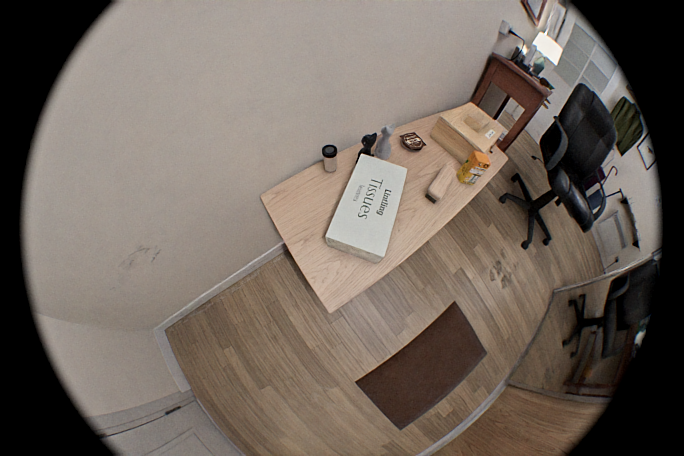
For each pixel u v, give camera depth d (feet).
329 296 1.212
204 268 1.848
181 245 1.321
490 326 2.332
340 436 1.694
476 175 1.431
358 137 1.731
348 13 0.593
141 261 1.028
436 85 1.572
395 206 1.208
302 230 1.386
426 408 1.833
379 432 1.714
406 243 1.354
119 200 0.591
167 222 1.040
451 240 2.942
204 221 1.339
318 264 1.294
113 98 0.229
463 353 2.171
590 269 2.429
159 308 1.700
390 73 1.181
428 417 1.771
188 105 0.605
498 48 1.209
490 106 3.022
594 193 2.418
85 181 0.297
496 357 2.080
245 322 2.422
